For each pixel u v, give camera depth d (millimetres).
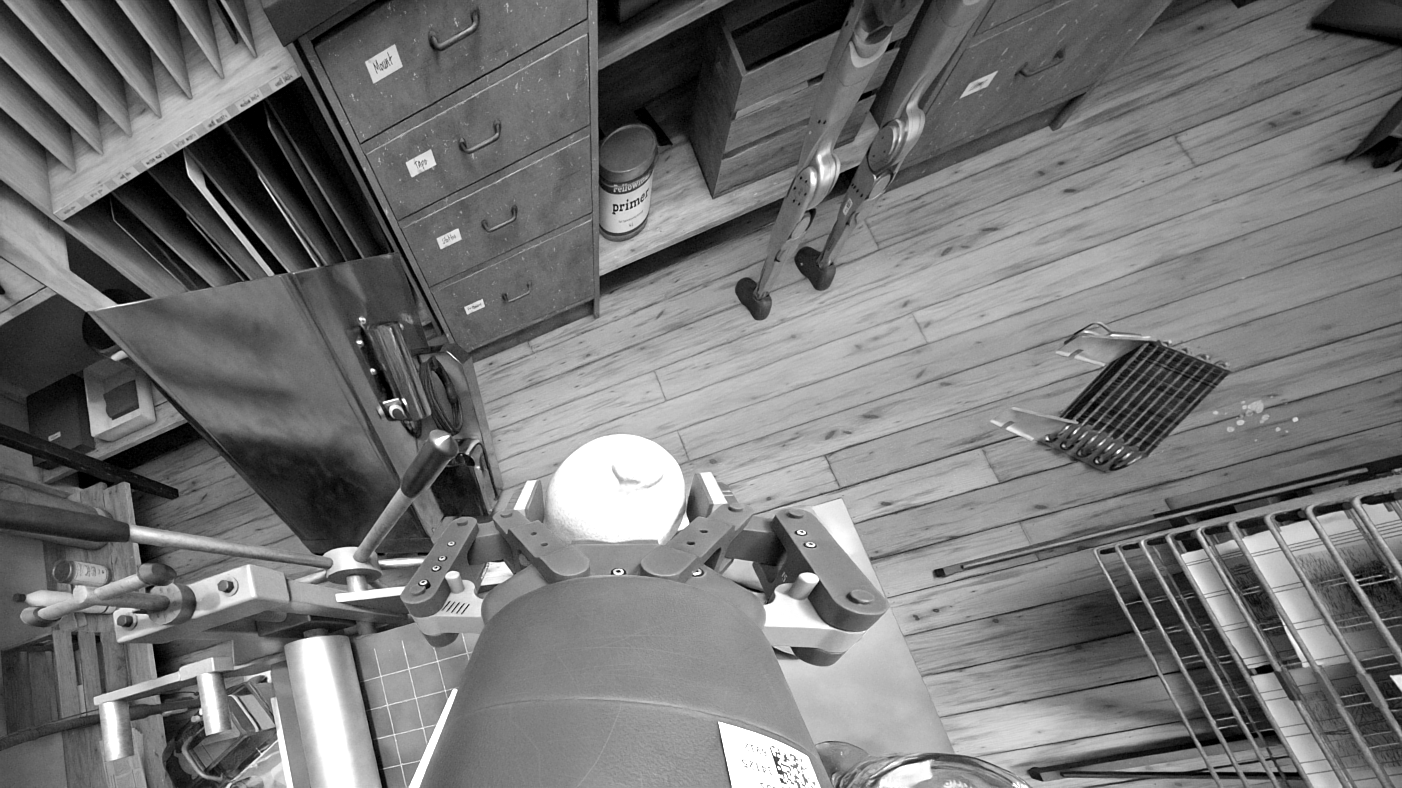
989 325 1158
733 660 51
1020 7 877
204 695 604
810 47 936
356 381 756
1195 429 1037
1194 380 981
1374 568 615
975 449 1146
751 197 1201
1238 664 640
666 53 1207
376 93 764
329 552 574
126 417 1590
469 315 1278
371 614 498
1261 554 594
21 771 1421
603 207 1203
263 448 906
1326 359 995
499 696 51
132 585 269
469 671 67
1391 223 993
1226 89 1091
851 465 1201
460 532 133
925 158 1153
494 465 1304
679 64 1238
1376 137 981
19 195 973
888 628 404
